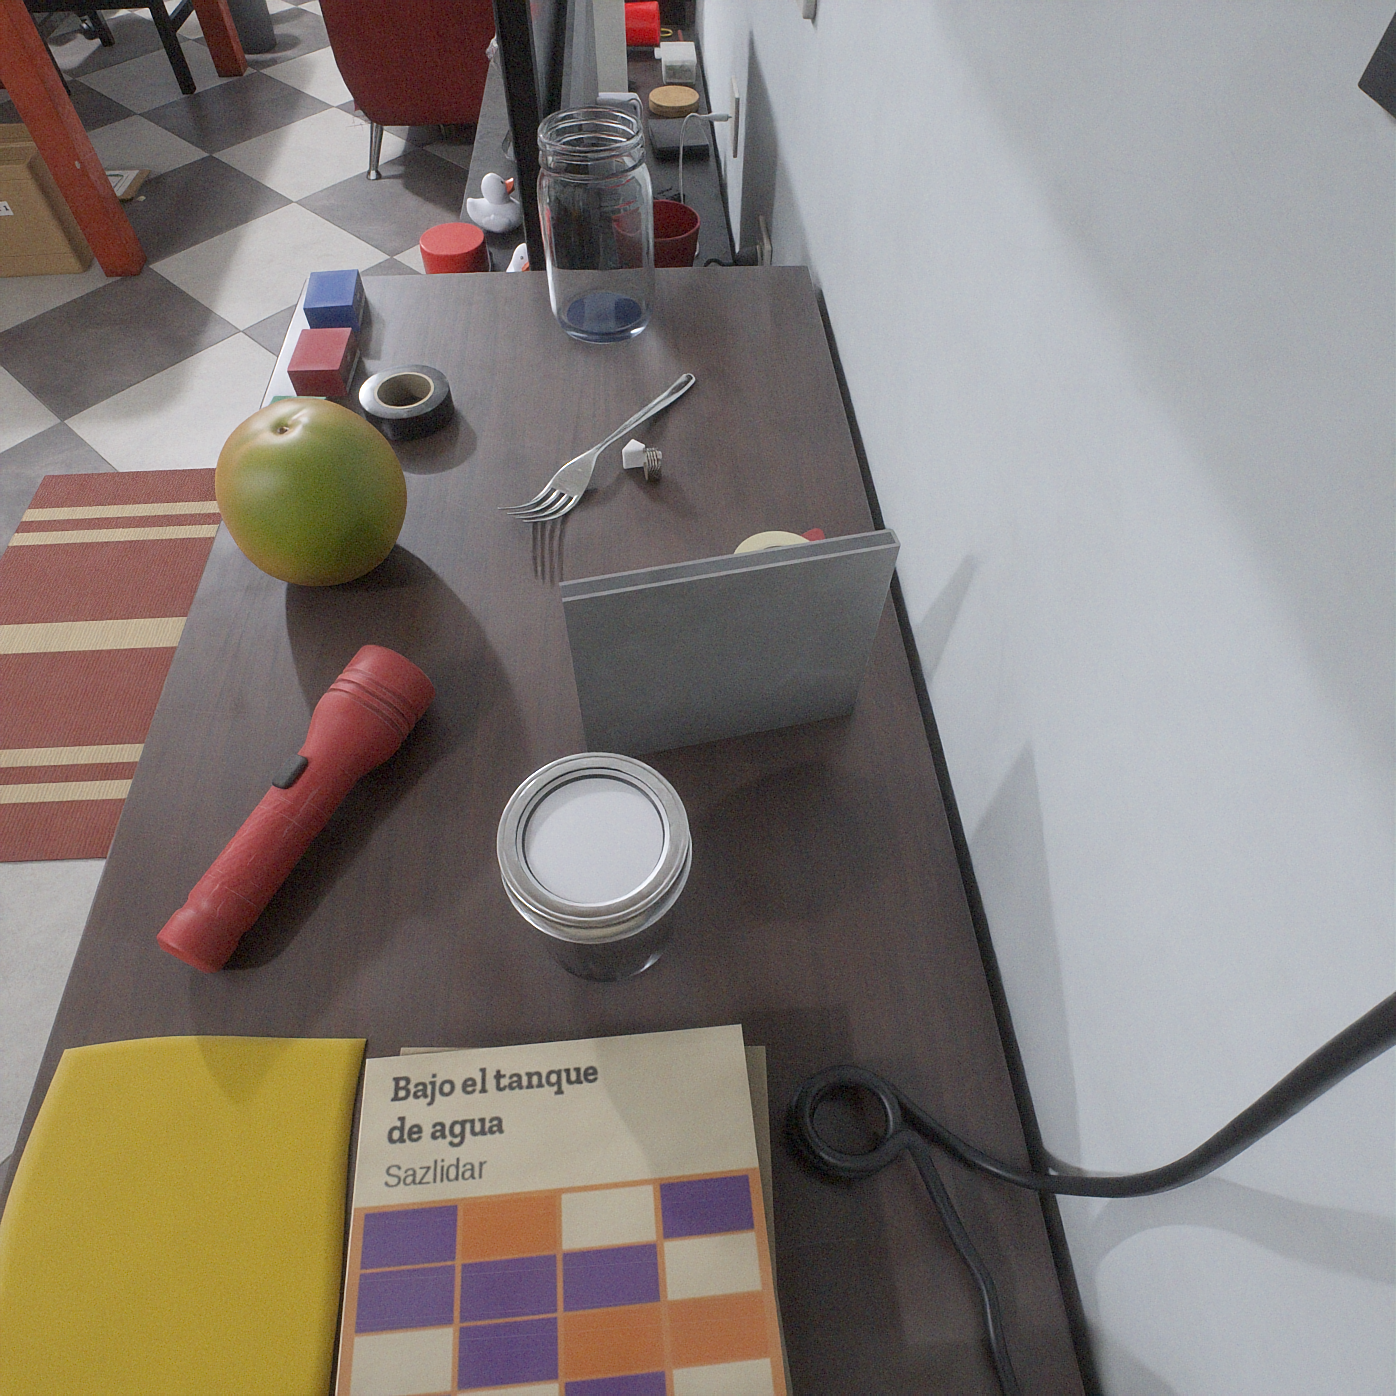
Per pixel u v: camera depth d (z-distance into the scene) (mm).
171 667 483
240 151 2535
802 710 457
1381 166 174
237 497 450
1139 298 265
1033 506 347
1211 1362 249
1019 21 334
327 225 2295
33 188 1985
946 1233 336
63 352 1971
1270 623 216
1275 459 211
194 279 2144
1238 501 225
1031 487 348
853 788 446
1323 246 191
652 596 358
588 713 414
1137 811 281
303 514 450
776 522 553
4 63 1758
